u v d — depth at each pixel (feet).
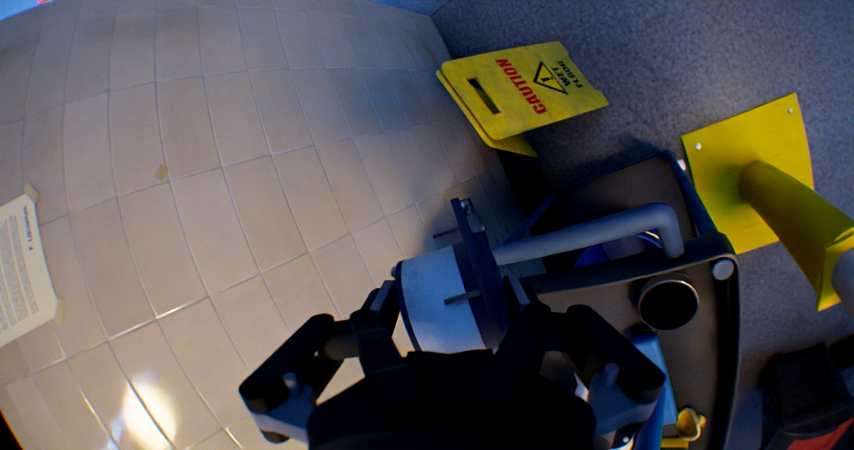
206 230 1.333
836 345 1.145
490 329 0.454
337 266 1.905
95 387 0.461
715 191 2.449
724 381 0.790
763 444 1.096
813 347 1.465
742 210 2.263
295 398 0.237
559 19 3.065
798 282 1.793
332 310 1.760
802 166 1.666
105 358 0.599
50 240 0.517
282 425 0.201
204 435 0.829
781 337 1.925
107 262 0.807
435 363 0.289
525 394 0.230
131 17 1.062
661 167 2.475
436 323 0.455
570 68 2.896
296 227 1.782
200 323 1.127
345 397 0.229
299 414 0.215
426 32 3.803
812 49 1.264
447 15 3.912
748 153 2.116
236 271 1.396
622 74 2.839
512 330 0.316
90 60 0.816
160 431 0.646
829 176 1.416
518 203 4.035
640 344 0.953
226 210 1.462
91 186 0.811
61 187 0.635
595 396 0.228
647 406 0.195
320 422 0.192
